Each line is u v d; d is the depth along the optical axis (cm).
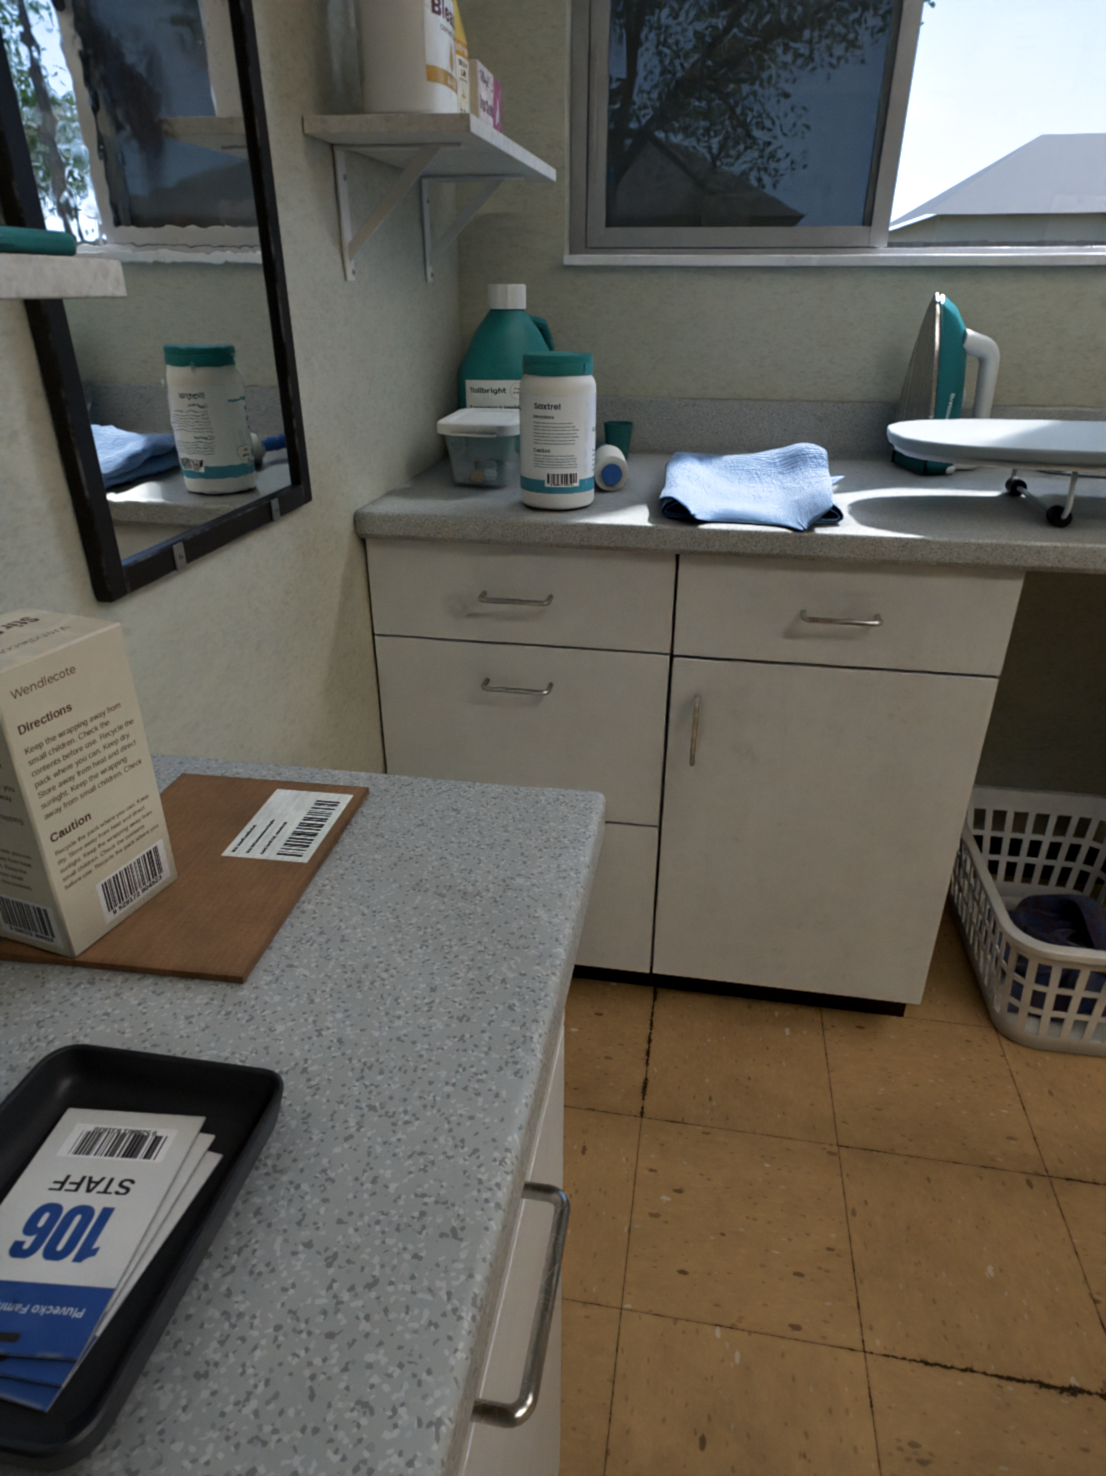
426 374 155.4
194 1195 31.7
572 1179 134.6
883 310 160.7
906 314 160.4
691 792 142.3
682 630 130.7
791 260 157.9
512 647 136.3
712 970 157.3
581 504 130.1
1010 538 116.7
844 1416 107.1
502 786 58.5
